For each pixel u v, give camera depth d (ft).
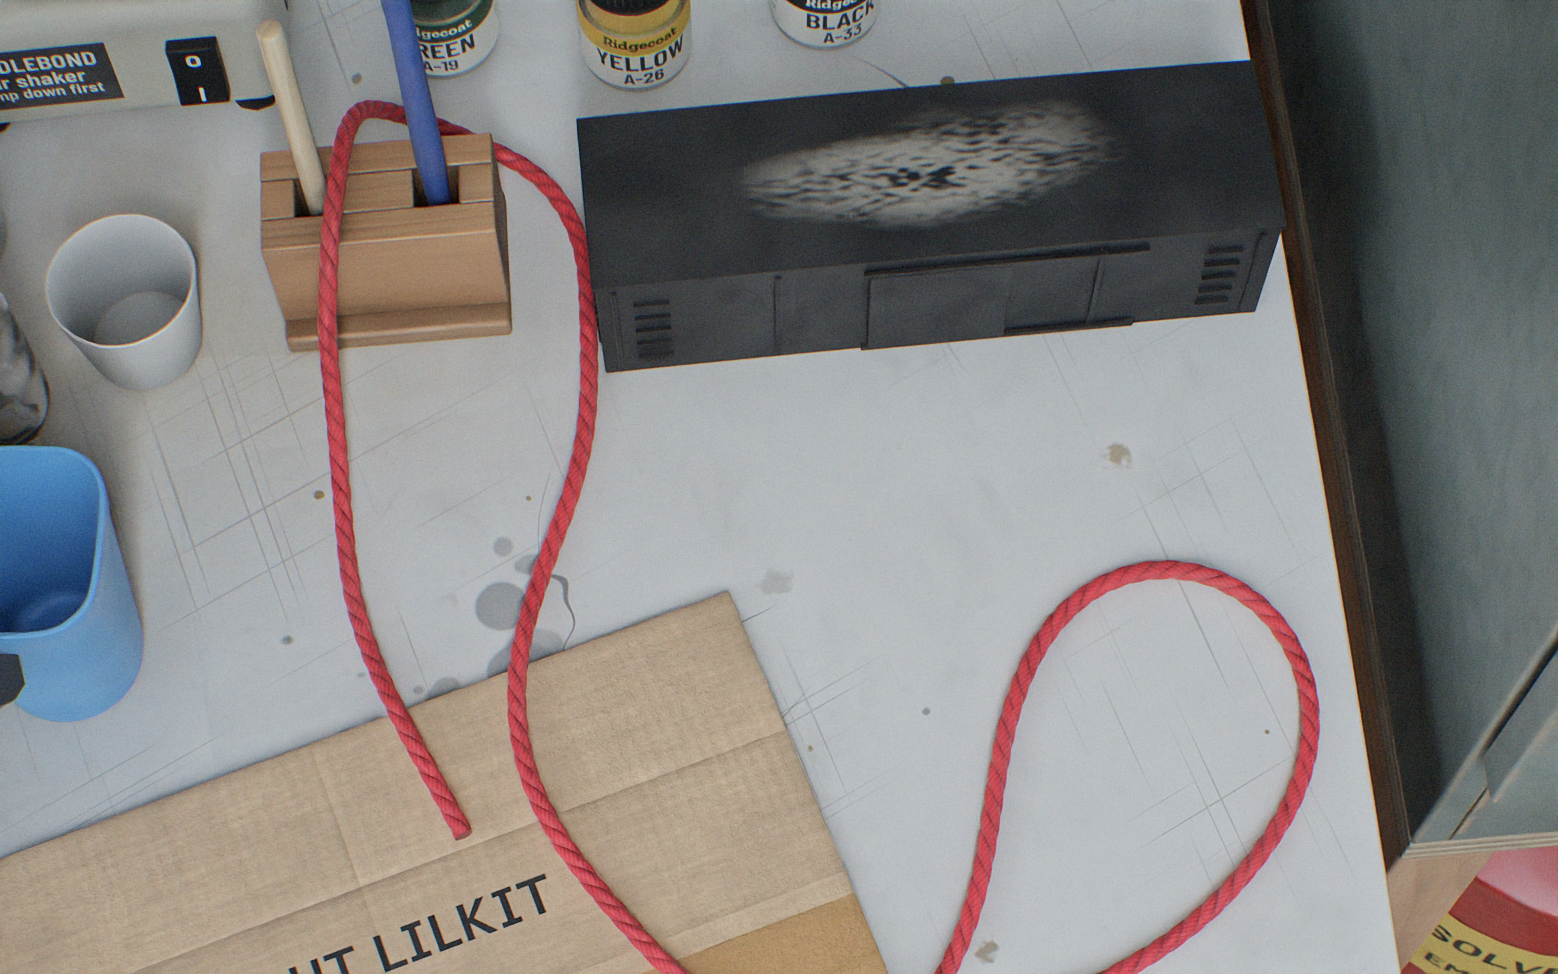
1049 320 3.219
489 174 3.073
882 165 3.060
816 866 3.018
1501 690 2.889
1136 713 3.097
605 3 3.184
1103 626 3.129
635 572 3.138
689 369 3.219
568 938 2.986
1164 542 3.163
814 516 3.164
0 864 2.998
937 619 3.127
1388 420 3.264
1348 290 3.401
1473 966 5.264
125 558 3.131
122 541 3.137
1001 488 3.180
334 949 2.976
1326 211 3.477
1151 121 3.093
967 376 3.224
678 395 3.208
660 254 3.030
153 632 3.103
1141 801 3.065
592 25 3.241
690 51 3.331
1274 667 3.118
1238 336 3.249
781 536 3.155
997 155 3.067
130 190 3.282
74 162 3.293
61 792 3.041
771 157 3.067
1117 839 3.051
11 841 3.022
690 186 3.050
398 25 2.747
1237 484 3.188
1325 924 3.025
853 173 3.060
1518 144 2.657
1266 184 3.073
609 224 3.037
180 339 3.115
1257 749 3.087
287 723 3.072
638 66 3.270
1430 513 3.112
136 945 2.973
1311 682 3.091
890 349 3.233
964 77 3.352
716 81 3.343
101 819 3.032
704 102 3.333
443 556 3.139
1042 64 3.361
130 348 3.059
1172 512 3.175
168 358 3.131
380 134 3.311
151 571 3.126
